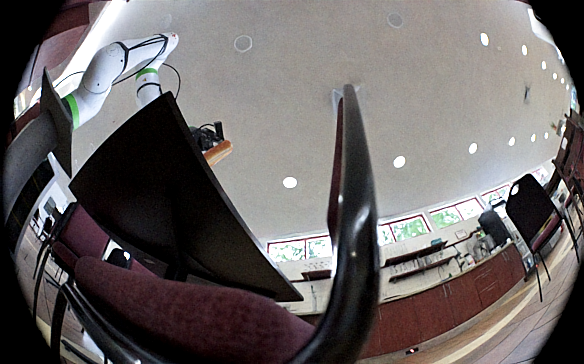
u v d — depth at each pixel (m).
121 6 0.780
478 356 0.298
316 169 2.899
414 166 2.836
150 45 0.392
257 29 1.574
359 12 1.399
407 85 1.956
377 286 0.072
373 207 0.107
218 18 1.419
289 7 1.403
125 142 0.306
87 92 0.235
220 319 0.080
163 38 0.449
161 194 0.416
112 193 0.415
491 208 2.225
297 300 1.014
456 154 2.619
